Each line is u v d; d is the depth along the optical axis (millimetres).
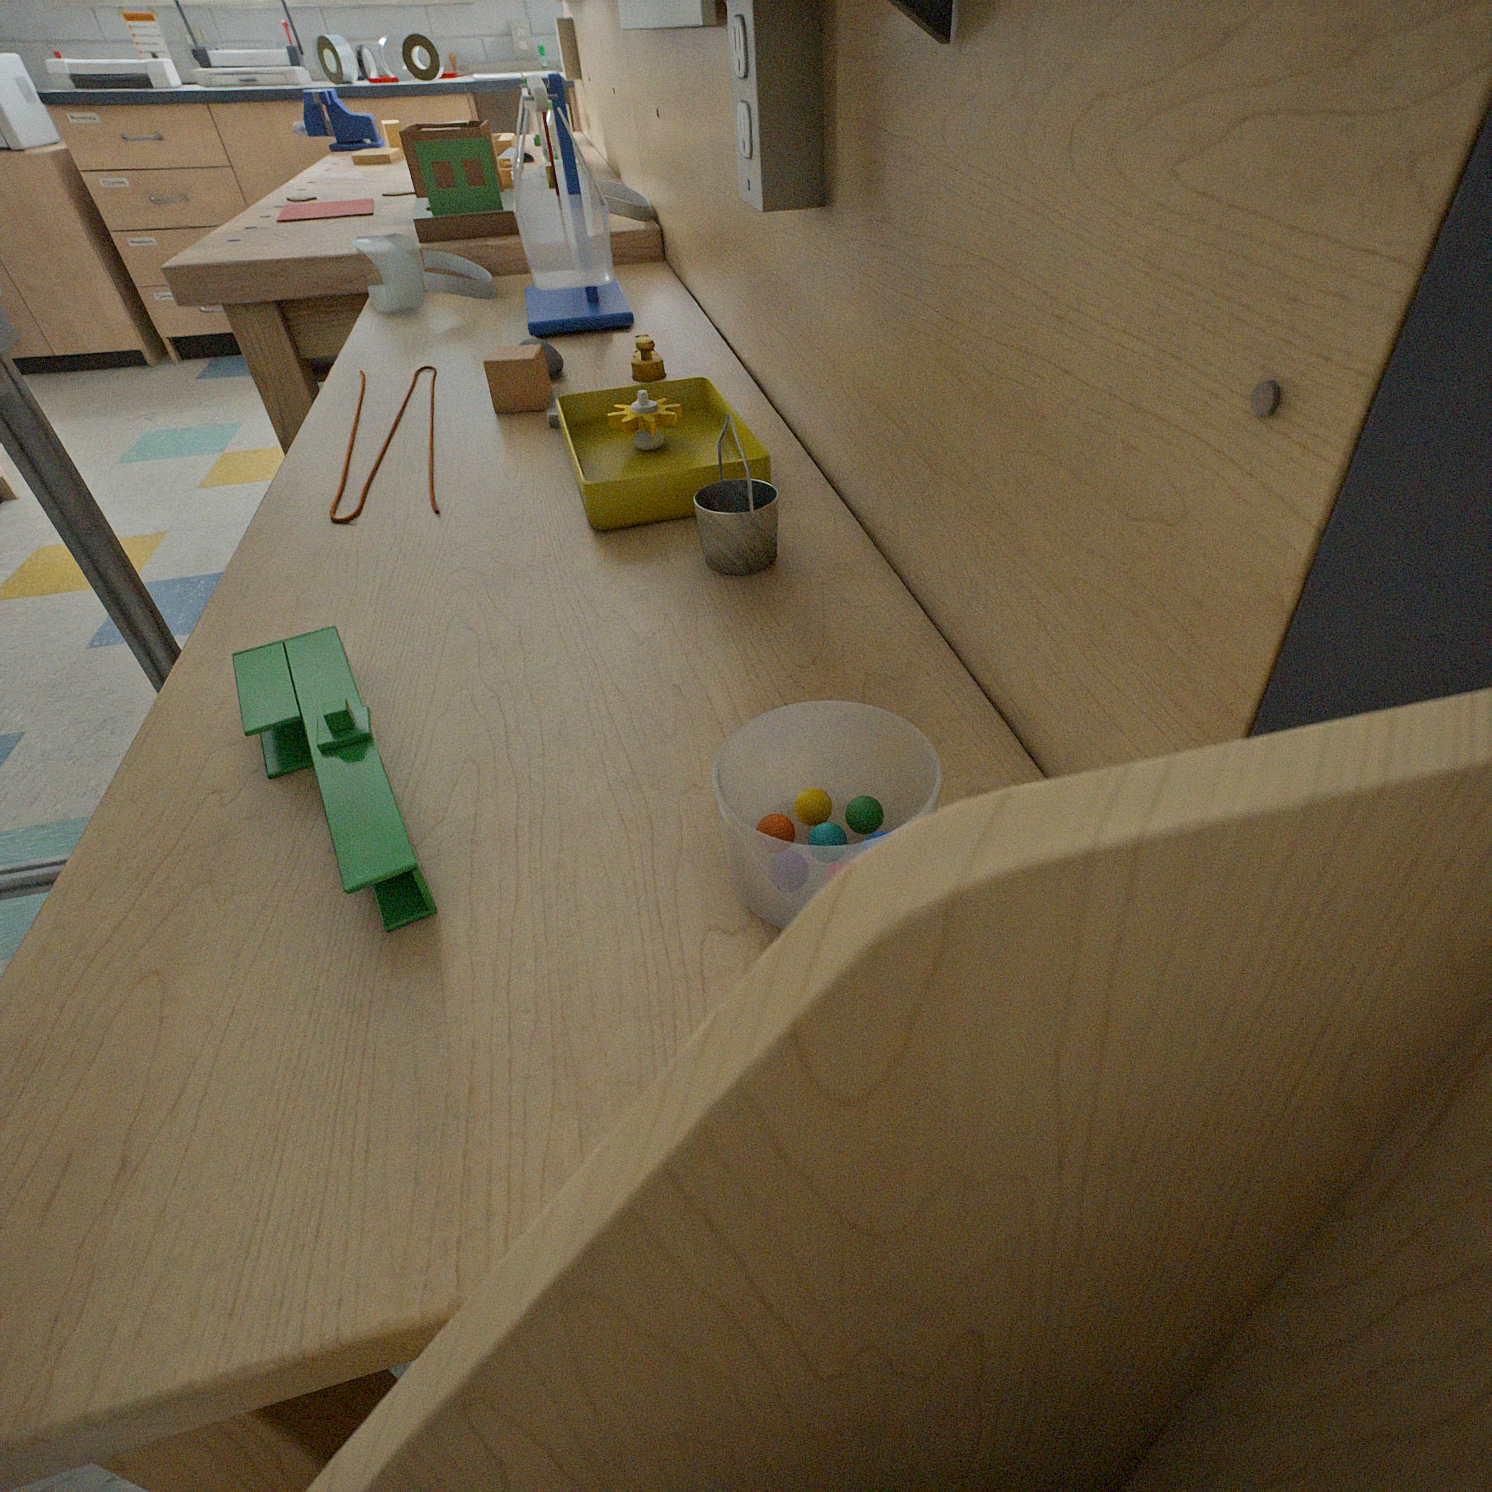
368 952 331
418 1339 239
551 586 547
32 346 3517
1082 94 283
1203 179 239
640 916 339
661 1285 135
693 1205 122
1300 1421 222
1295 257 214
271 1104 284
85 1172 270
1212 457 254
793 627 497
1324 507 219
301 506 660
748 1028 108
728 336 955
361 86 3280
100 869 371
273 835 383
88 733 1687
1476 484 181
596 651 487
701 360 911
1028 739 409
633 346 881
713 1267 136
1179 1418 285
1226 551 256
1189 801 100
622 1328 141
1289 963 121
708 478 600
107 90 3162
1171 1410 279
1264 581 243
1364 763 104
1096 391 305
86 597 2116
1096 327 298
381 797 356
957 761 402
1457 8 171
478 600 537
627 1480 189
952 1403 215
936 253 409
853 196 502
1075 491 330
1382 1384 191
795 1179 125
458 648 495
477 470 701
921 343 446
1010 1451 260
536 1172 264
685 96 943
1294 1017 132
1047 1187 148
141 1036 307
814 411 669
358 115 2407
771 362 778
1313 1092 151
